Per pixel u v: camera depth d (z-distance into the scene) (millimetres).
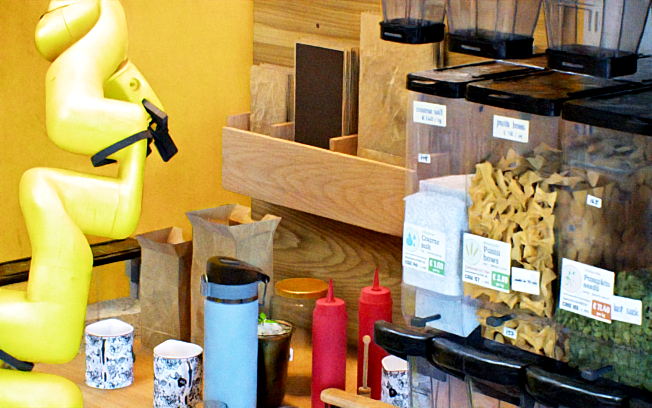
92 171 3855
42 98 3942
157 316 3276
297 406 3035
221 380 2885
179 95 3626
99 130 2777
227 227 3088
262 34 3393
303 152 3232
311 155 3219
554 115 2356
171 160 3671
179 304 3239
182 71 3609
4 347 2690
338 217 3194
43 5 3893
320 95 3248
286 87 3316
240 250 3113
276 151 3280
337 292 3350
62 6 3020
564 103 2337
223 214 3225
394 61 3126
